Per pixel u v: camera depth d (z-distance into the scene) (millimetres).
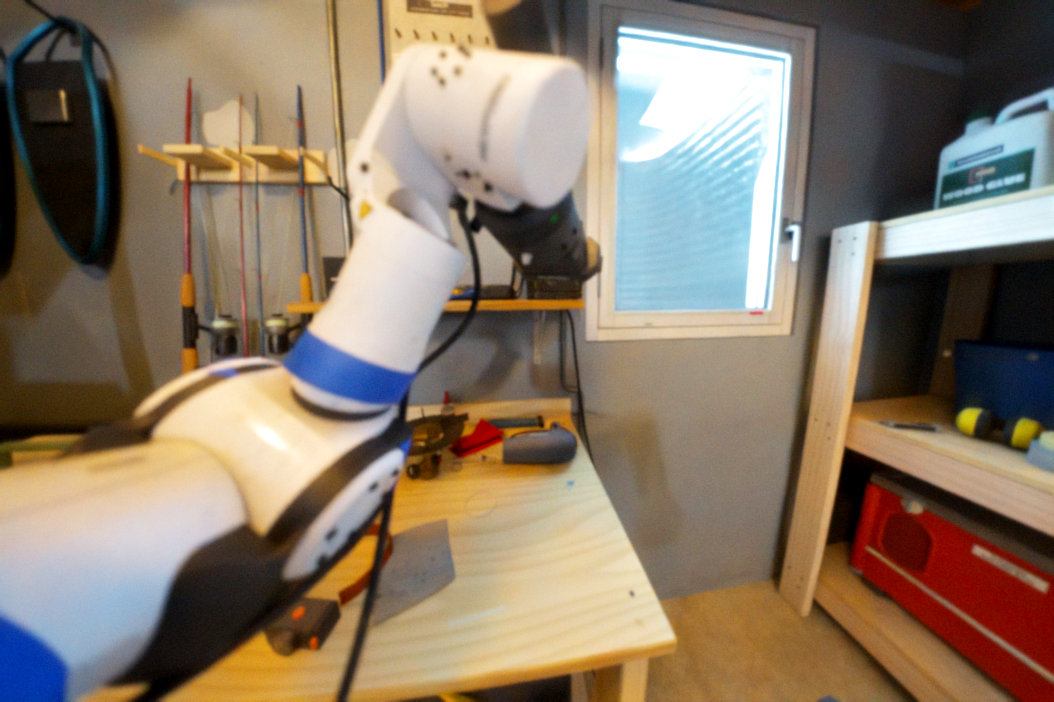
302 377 133
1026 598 488
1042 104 672
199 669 96
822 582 826
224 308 641
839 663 731
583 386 788
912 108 809
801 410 905
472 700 424
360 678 225
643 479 858
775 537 970
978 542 560
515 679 234
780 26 733
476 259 228
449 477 513
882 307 893
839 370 762
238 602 96
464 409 730
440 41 535
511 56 111
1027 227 460
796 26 738
